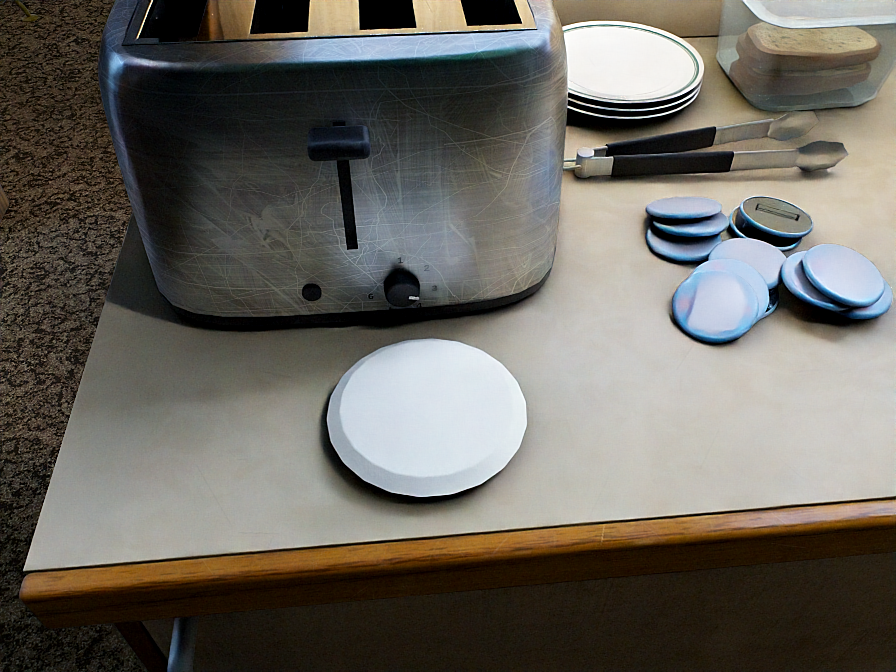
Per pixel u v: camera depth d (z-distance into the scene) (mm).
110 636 1300
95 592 412
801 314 559
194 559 425
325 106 429
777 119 697
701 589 566
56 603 415
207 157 443
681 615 596
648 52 782
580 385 511
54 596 411
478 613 558
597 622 590
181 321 550
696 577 550
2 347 1753
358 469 449
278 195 463
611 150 674
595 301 567
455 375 487
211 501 449
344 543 431
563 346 536
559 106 471
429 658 608
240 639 550
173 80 418
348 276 511
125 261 594
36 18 2905
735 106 760
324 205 471
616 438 482
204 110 425
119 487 455
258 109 426
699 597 576
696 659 668
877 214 641
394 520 441
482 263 518
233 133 434
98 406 496
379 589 440
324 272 507
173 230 482
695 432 486
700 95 774
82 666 1266
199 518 441
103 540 431
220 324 538
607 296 571
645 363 525
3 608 1332
